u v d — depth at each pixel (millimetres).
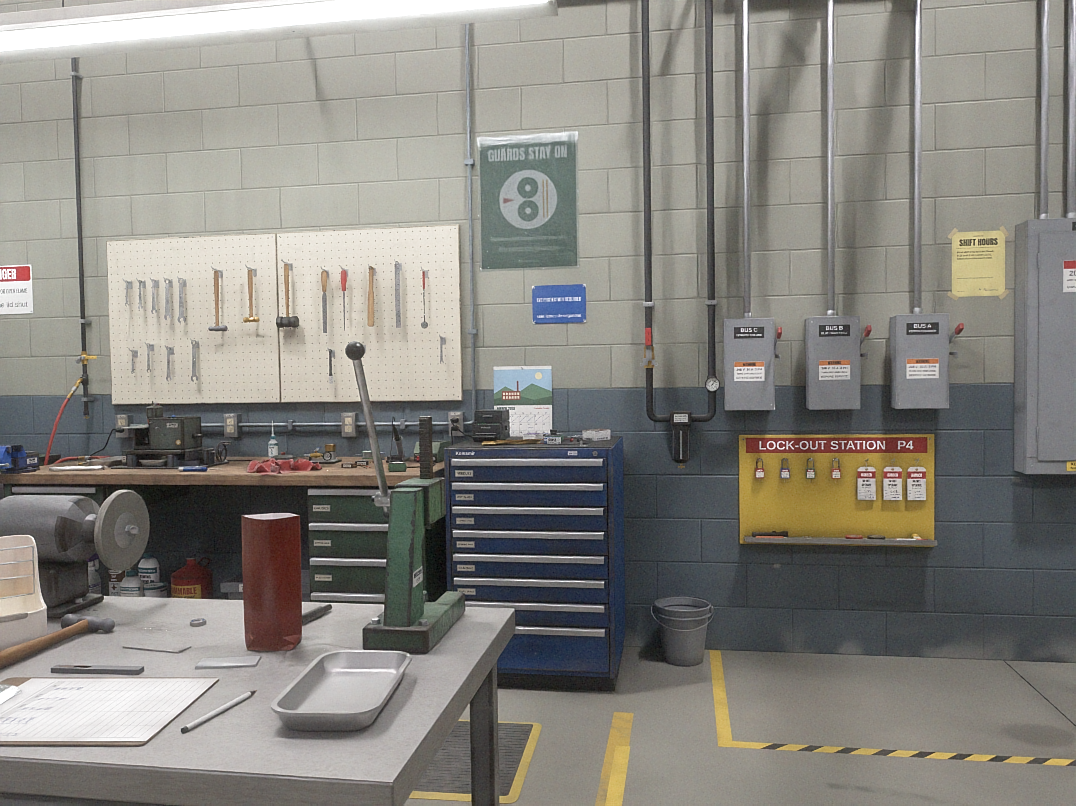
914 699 3411
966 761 2870
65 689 1234
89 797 1009
